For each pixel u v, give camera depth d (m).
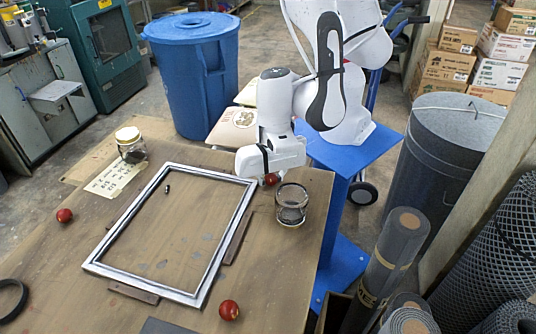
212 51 1.966
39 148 2.174
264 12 5.535
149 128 2.596
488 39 2.263
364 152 0.983
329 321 1.194
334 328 1.226
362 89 0.915
